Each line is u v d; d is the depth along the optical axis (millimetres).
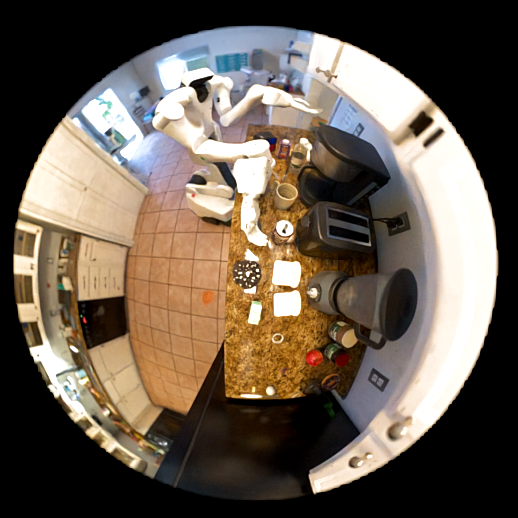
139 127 1369
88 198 585
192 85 175
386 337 150
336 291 356
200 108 313
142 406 877
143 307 1395
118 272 1226
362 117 278
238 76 983
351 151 237
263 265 538
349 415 272
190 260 1456
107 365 691
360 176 309
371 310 190
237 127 1681
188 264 1451
